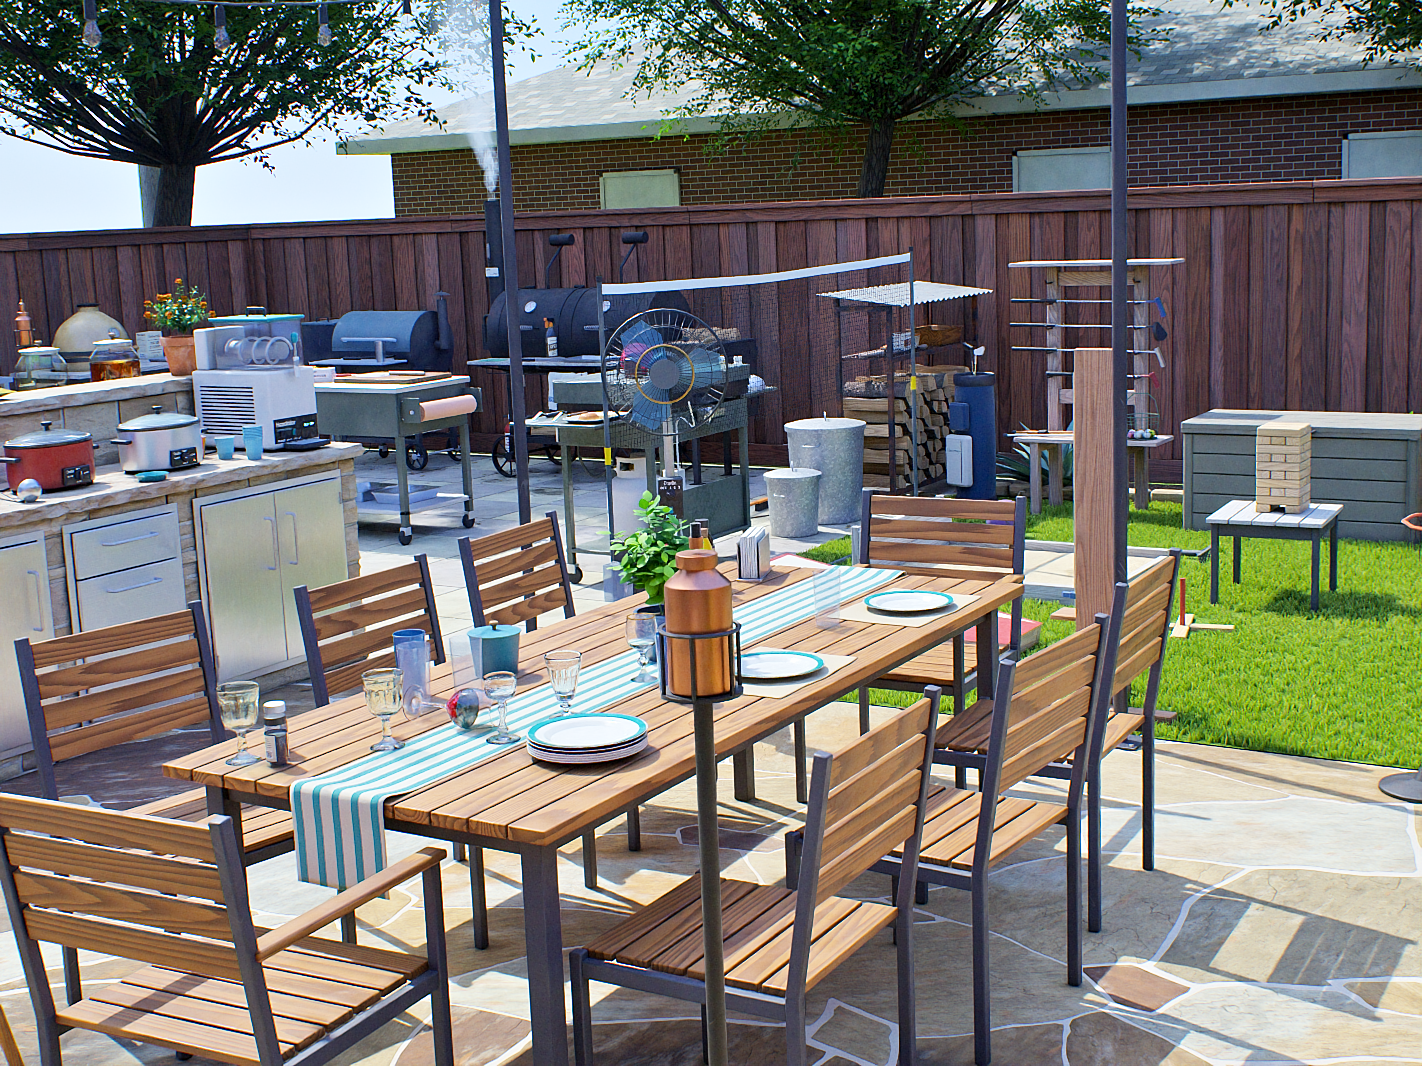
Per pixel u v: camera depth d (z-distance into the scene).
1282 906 4.741
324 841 3.602
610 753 3.670
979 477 10.777
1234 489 9.711
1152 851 5.015
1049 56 18.476
